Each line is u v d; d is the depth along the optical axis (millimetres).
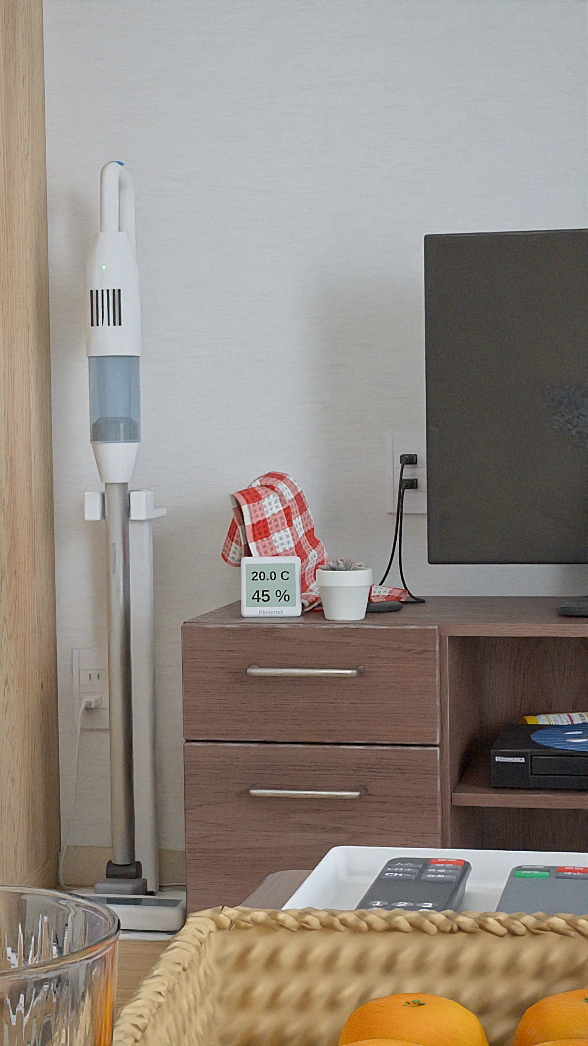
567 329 2389
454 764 2357
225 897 2352
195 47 2713
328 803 2318
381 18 2656
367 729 2303
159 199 2735
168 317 2742
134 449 2578
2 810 2572
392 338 2676
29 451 2687
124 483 2585
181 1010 691
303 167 2689
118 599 2586
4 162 2594
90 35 2744
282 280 2704
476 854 1059
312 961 752
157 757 2780
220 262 2722
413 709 2290
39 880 2723
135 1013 627
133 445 2574
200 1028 723
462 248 2411
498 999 741
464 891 1020
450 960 744
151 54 2727
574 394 2391
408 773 2296
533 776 2320
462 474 2426
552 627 2271
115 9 2734
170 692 2770
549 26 2608
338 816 2316
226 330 2725
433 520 2438
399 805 2300
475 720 2603
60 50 2755
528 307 2398
